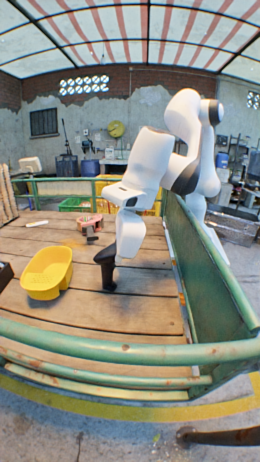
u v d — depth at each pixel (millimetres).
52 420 448
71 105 3041
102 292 484
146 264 602
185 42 1707
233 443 179
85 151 3544
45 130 3309
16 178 3420
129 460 331
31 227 840
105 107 3056
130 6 1043
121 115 3129
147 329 371
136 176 325
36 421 426
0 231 778
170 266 595
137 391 256
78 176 3737
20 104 2950
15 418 409
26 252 627
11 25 1004
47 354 292
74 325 371
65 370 190
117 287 495
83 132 3336
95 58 2272
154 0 930
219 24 1127
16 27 1063
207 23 1164
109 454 351
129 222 332
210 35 1395
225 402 526
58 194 1019
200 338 307
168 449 370
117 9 1087
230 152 3299
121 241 319
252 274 1390
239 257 1648
